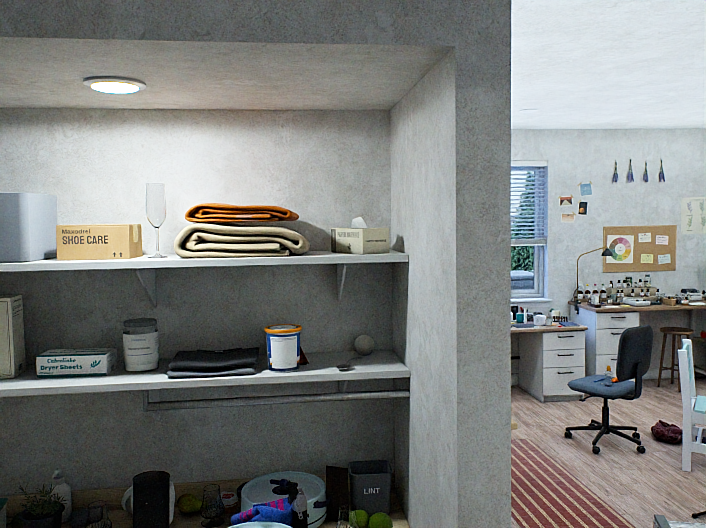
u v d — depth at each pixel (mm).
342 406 2161
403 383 1988
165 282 2063
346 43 1293
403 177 1906
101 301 2044
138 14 1242
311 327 2130
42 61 1404
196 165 2050
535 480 4436
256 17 1268
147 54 1353
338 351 2146
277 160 2079
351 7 1289
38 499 2045
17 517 1929
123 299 2051
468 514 1393
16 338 1871
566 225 6869
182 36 1254
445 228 1432
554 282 6897
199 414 2105
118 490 2073
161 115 2027
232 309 2095
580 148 6829
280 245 1847
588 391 5004
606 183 6890
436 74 1480
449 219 1396
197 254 1802
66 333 2038
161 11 1246
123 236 1822
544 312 6906
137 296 2056
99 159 2014
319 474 2155
